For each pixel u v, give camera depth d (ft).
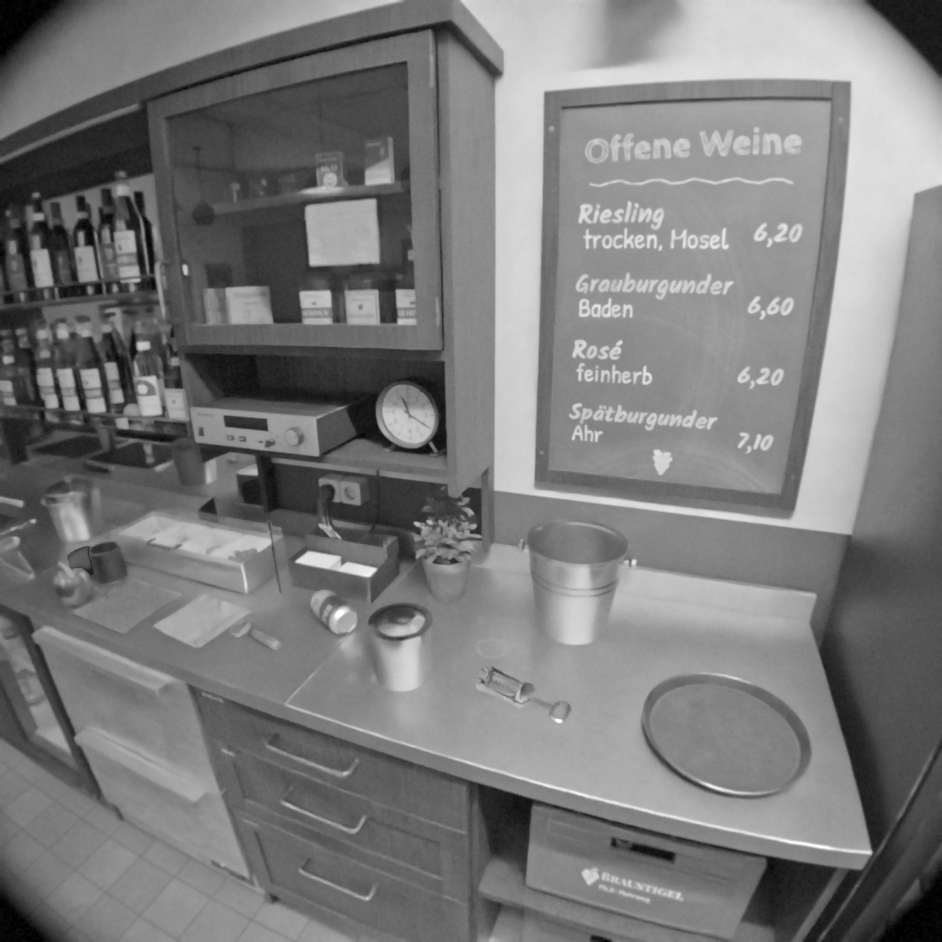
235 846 4.245
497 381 4.159
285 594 4.340
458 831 3.070
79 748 4.918
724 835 2.347
